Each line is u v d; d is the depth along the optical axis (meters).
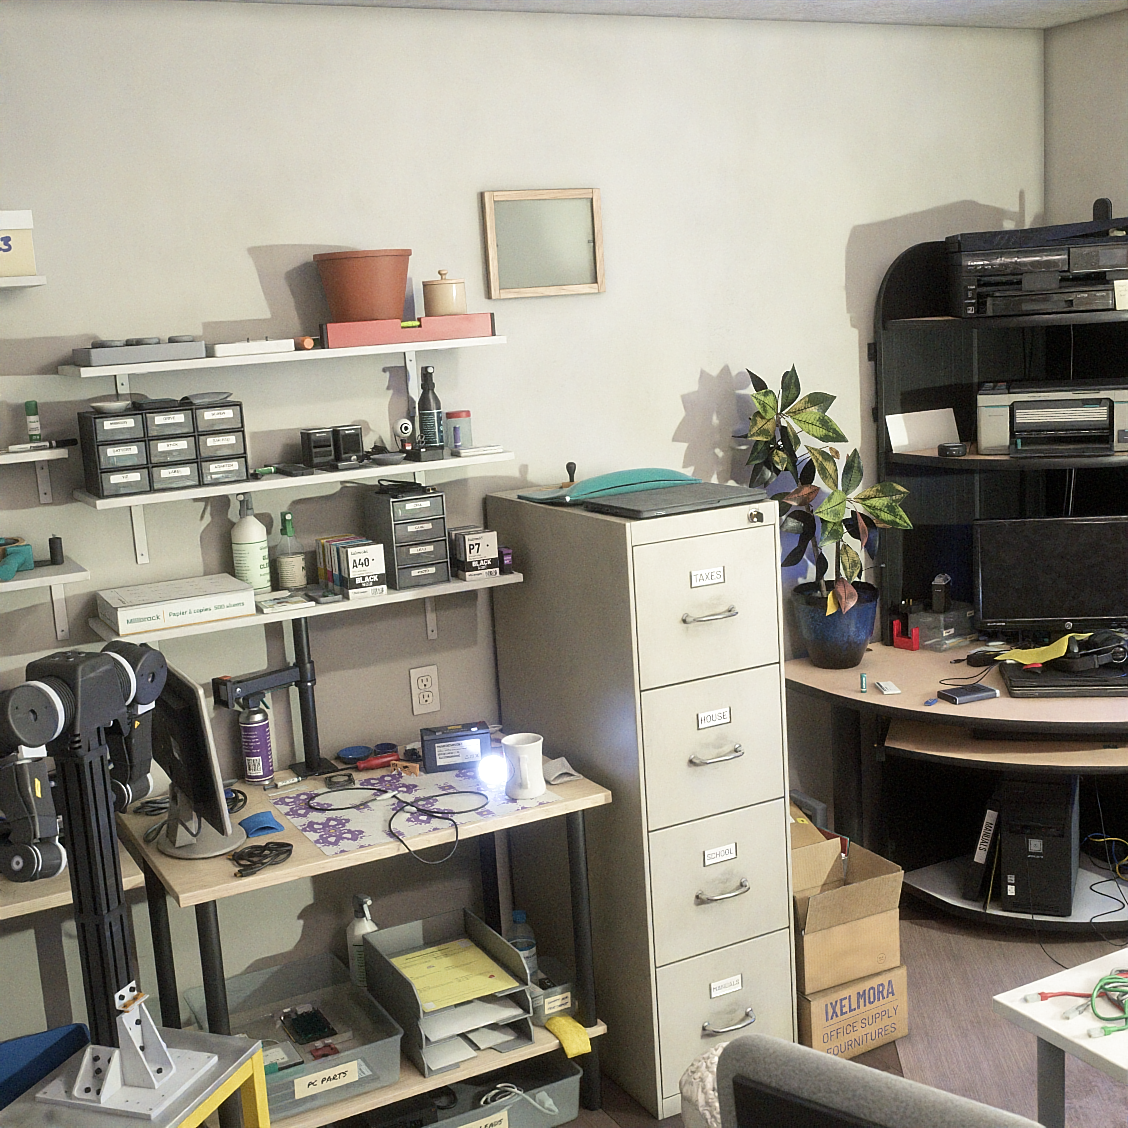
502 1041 3.172
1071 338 4.055
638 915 3.154
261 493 3.316
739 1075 1.566
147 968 3.332
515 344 3.565
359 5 3.267
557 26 3.510
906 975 3.465
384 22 3.310
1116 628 3.881
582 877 3.161
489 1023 3.126
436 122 3.398
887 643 4.137
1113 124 4.051
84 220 3.064
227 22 3.149
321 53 3.252
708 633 3.099
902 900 4.199
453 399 3.507
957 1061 3.363
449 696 3.602
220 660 3.321
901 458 3.993
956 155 4.130
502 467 3.590
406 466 3.193
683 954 3.177
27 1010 3.218
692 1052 3.222
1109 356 4.070
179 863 2.864
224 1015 2.820
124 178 3.091
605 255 3.649
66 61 3.008
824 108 3.900
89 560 3.157
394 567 3.250
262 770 3.301
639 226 3.684
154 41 3.084
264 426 3.299
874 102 3.974
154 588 3.135
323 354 3.073
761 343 3.902
